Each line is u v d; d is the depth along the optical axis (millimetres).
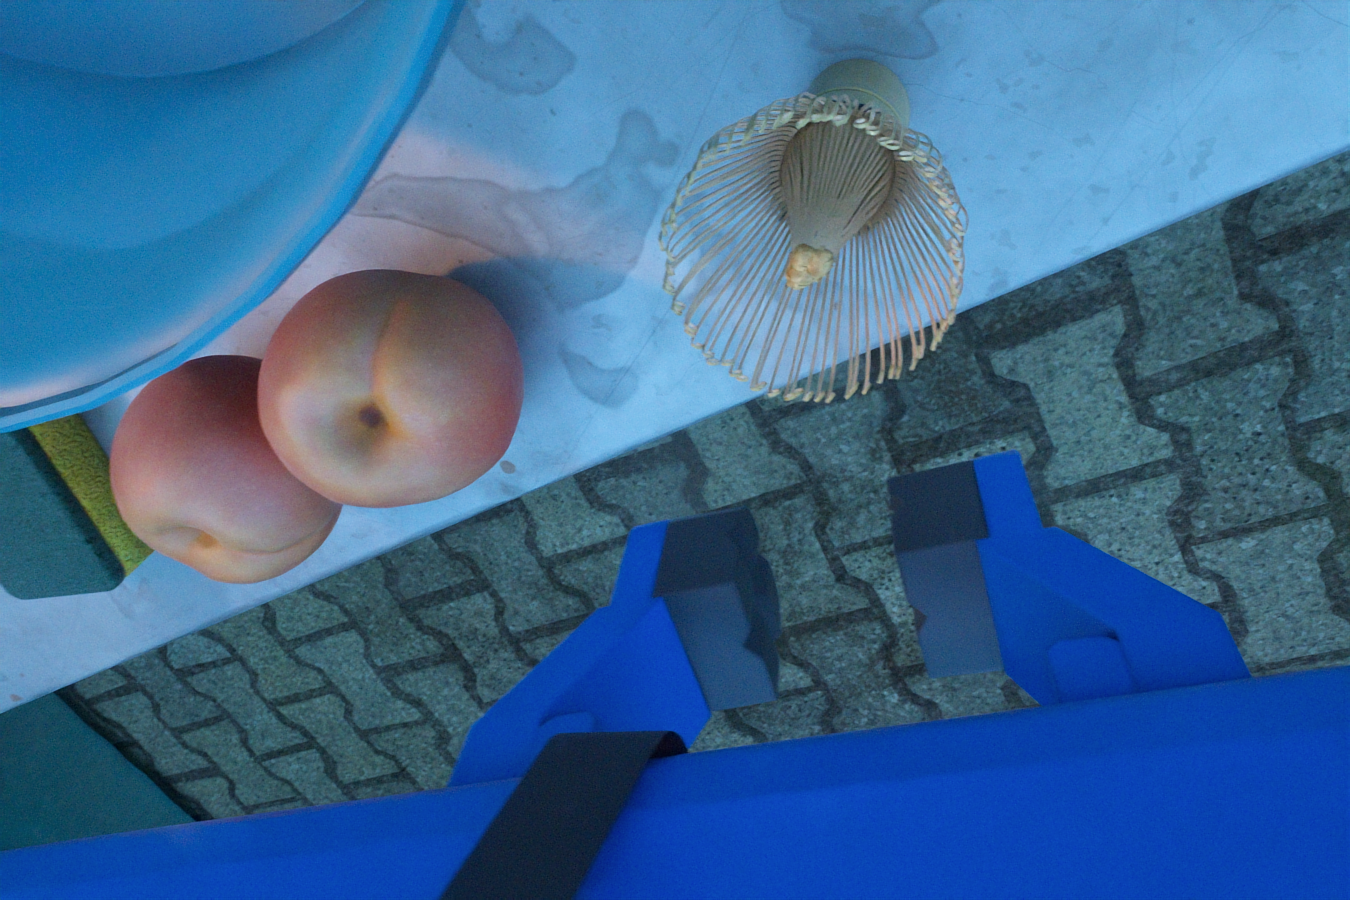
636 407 359
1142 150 276
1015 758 67
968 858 62
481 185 326
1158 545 1260
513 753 94
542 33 296
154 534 341
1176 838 58
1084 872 59
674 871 68
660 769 77
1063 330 1139
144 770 2083
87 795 1940
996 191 291
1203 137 271
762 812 69
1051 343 1151
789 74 286
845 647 1469
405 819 81
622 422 364
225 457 326
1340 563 1217
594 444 372
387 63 146
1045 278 1112
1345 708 62
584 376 357
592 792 75
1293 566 1233
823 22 277
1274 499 1191
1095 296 1113
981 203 293
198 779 2059
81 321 198
